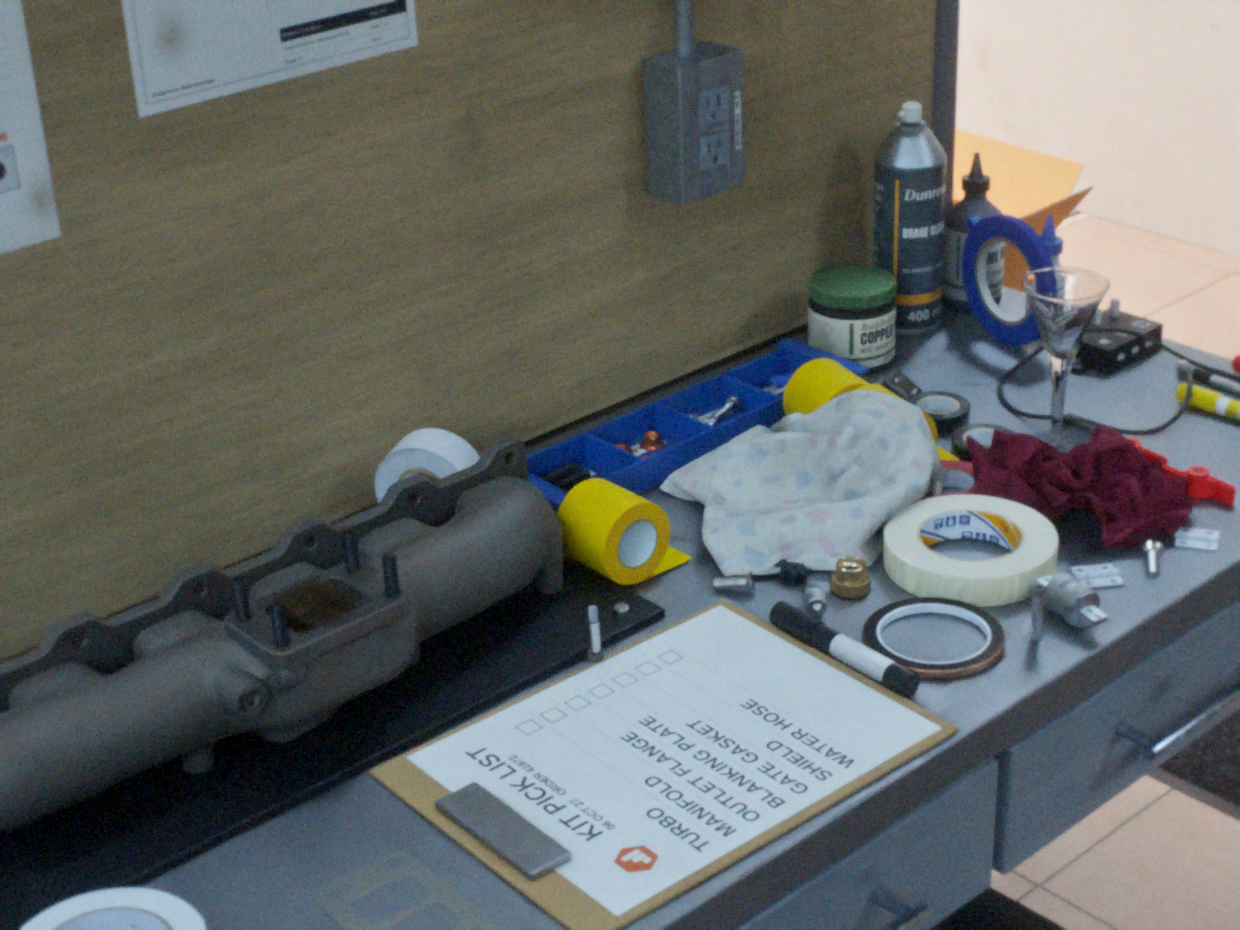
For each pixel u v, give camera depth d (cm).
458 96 156.7
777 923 130.3
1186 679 158.6
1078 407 175.7
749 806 125.6
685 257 179.7
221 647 128.2
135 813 126.9
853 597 148.2
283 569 138.2
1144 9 443.6
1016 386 180.1
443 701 137.0
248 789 128.8
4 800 119.5
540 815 125.7
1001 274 195.1
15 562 143.0
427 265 160.0
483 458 149.8
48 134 134.3
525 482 148.9
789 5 178.4
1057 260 188.9
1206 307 421.9
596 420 177.2
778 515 153.2
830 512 152.6
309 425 157.0
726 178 172.4
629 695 137.3
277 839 125.3
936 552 149.1
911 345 189.0
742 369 179.3
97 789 123.6
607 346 176.6
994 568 146.6
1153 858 260.9
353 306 156.3
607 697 137.2
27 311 137.4
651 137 170.0
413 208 157.2
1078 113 466.5
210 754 130.6
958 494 159.2
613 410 183.5
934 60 194.5
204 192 143.9
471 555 139.6
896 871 138.2
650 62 166.9
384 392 161.1
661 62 166.2
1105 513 156.6
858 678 138.2
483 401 168.7
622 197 172.1
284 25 143.9
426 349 162.7
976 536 155.4
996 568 146.6
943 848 141.5
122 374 144.1
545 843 122.1
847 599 148.4
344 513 162.3
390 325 159.4
